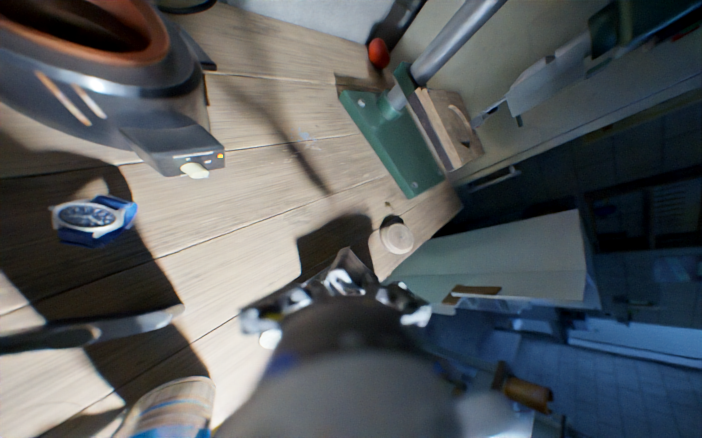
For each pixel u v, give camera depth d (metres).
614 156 1.310
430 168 0.627
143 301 0.233
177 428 0.159
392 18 0.505
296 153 0.376
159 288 0.243
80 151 0.216
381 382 0.051
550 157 1.478
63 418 0.192
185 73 0.191
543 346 3.347
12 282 0.183
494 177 1.780
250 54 0.341
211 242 0.280
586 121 0.493
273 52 0.368
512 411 0.085
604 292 2.121
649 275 1.768
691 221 1.366
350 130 0.470
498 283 0.702
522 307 1.426
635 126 1.171
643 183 1.251
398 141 0.534
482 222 2.124
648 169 1.279
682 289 1.721
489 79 0.521
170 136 0.217
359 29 0.489
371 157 0.506
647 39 0.266
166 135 0.215
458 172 0.752
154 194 0.248
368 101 0.475
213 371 0.266
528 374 3.067
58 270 0.199
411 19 0.536
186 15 0.289
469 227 2.349
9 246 0.184
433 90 0.392
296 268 0.353
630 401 2.319
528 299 0.531
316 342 0.066
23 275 0.187
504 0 0.304
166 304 0.245
